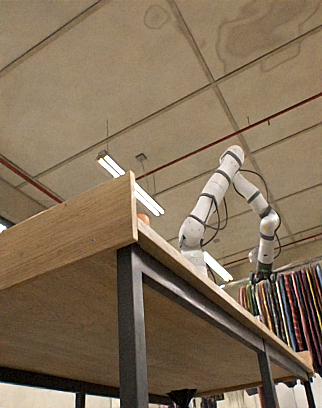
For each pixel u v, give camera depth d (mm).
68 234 856
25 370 1718
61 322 1226
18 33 3158
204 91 3825
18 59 3339
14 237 948
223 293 1194
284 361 1925
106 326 1304
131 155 4530
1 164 4445
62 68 3470
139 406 677
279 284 3195
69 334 1339
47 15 3057
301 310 2982
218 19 3222
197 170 4884
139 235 811
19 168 4515
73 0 2979
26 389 4162
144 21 3175
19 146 4232
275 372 2387
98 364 1757
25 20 3073
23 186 4797
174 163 4726
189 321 1346
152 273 871
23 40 3212
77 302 1095
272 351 1745
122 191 819
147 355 1703
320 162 4986
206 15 3183
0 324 1186
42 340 1367
